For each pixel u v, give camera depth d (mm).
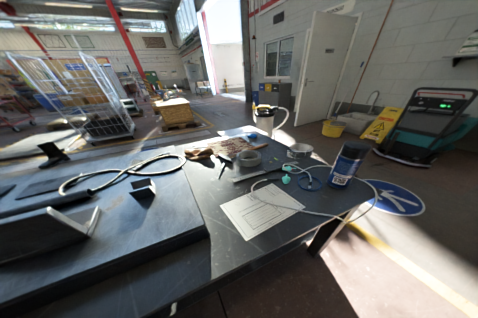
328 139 2500
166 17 11198
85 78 6588
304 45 3267
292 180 584
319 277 858
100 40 10640
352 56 2626
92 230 348
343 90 2960
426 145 1556
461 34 1692
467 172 1585
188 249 373
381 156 1927
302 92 2689
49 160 2171
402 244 990
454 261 891
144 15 10786
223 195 532
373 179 1566
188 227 346
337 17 2197
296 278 860
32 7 8852
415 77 2103
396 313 719
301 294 798
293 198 501
